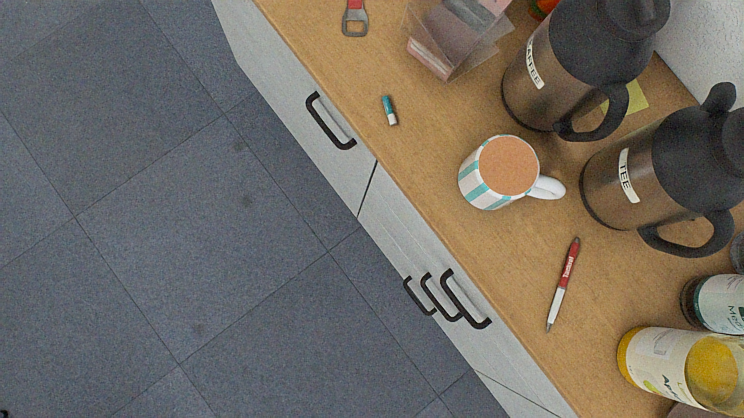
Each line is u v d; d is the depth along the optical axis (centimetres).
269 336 138.5
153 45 148.8
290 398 136.4
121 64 147.2
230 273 140.4
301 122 112.3
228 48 150.3
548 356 69.1
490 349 94.9
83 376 133.3
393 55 74.2
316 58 73.3
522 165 64.1
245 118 147.4
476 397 140.1
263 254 141.8
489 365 107.4
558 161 73.6
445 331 131.6
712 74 72.1
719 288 64.5
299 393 136.8
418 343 141.2
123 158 143.0
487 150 64.1
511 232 71.4
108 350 134.8
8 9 147.2
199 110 146.8
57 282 136.5
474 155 65.1
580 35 54.0
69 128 143.2
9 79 144.1
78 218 139.6
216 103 147.5
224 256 140.9
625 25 50.0
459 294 86.8
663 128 55.7
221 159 145.1
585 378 69.0
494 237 71.1
